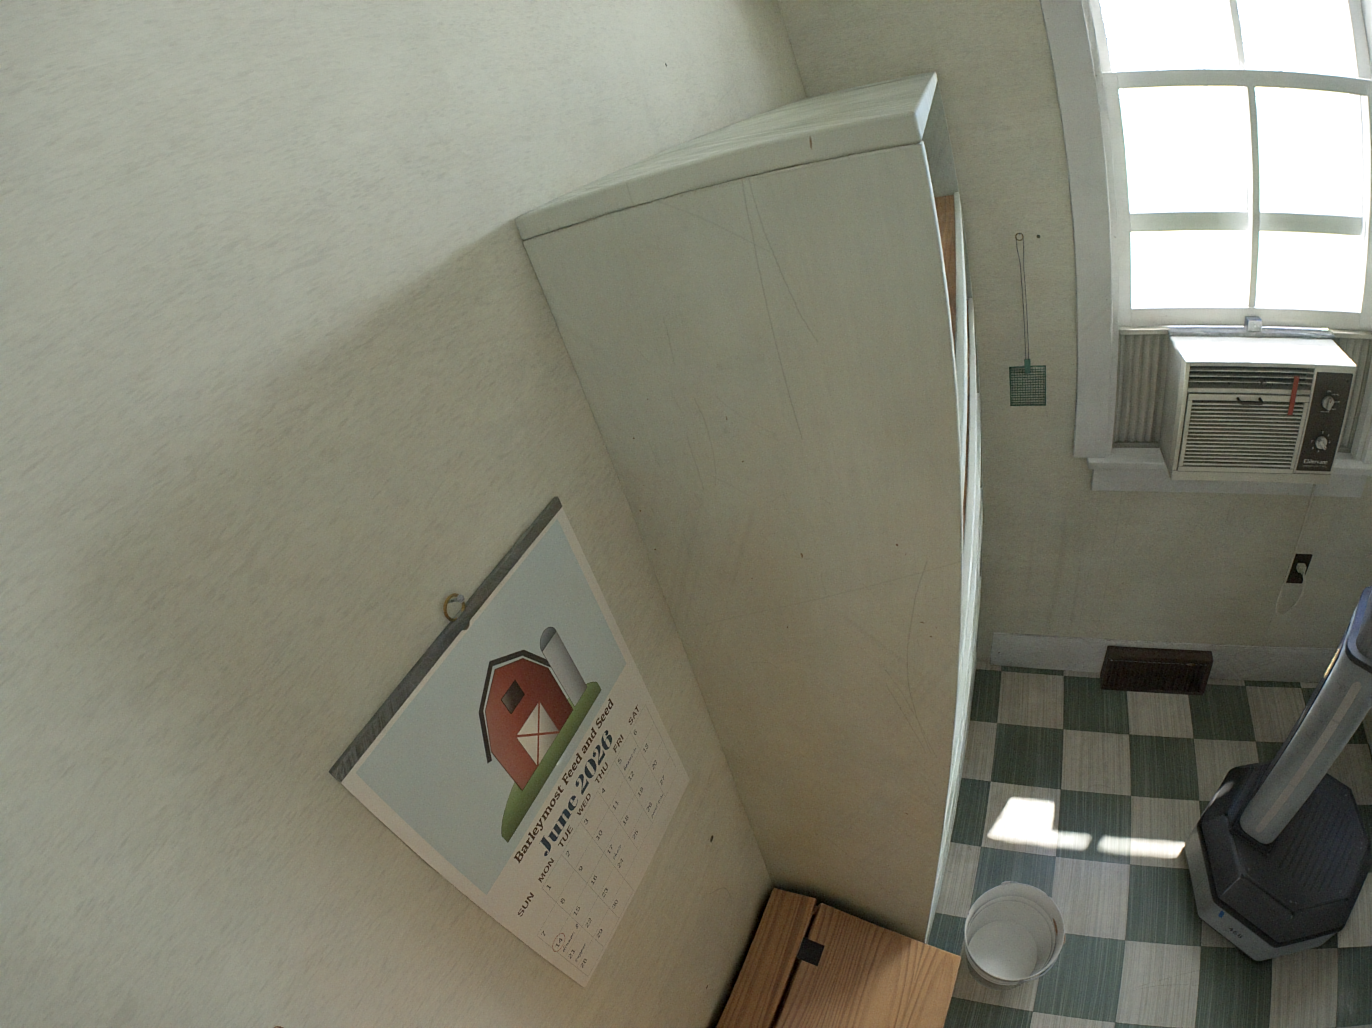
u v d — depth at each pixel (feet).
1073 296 3.975
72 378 0.761
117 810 0.812
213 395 0.960
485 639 1.507
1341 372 2.654
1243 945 2.928
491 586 1.517
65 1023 0.666
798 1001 2.868
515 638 1.596
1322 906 2.416
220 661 0.983
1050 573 5.565
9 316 0.668
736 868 3.053
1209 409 3.566
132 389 0.843
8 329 0.670
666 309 1.525
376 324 1.234
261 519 1.048
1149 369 4.041
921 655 1.837
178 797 0.904
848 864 2.979
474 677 1.478
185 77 0.826
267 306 1.030
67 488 0.766
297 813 1.097
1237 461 3.547
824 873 3.178
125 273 0.810
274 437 1.063
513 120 1.529
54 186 0.689
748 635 2.176
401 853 1.306
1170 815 4.315
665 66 2.233
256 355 1.021
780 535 1.819
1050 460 4.897
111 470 0.823
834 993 2.891
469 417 1.465
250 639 1.032
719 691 2.481
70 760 0.757
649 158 1.986
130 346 0.833
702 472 1.812
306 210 1.072
